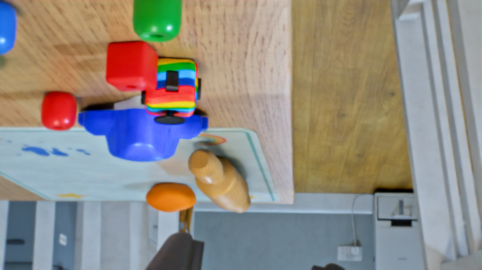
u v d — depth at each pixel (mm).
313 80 3467
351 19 2821
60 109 721
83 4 541
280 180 1091
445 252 1021
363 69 3319
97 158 974
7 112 798
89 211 1804
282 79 681
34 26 580
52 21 571
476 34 687
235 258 5916
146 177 1078
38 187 1161
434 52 1010
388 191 5836
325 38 2997
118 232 3534
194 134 773
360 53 3141
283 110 770
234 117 797
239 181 968
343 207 5933
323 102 3773
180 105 628
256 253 5916
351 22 2847
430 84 1033
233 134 851
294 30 2928
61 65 660
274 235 5933
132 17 509
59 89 722
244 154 938
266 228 5945
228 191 941
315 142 4506
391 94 3634
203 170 866
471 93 678
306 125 4167
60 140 892
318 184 5650
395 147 4575
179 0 509
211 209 5976
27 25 579
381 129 4211
